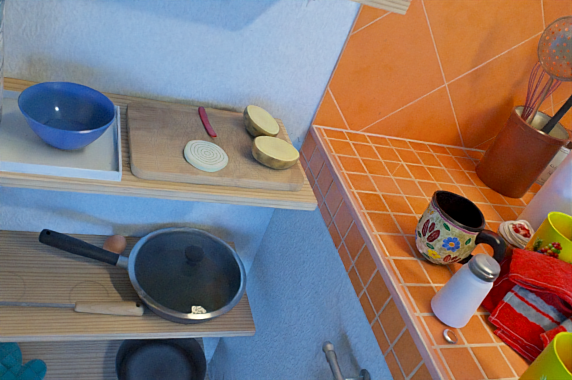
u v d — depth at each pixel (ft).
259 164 2.806
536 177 3.502
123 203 3.541
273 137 2.874
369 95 3.418
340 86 3.314
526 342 2.399
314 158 3.383
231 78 3.120
